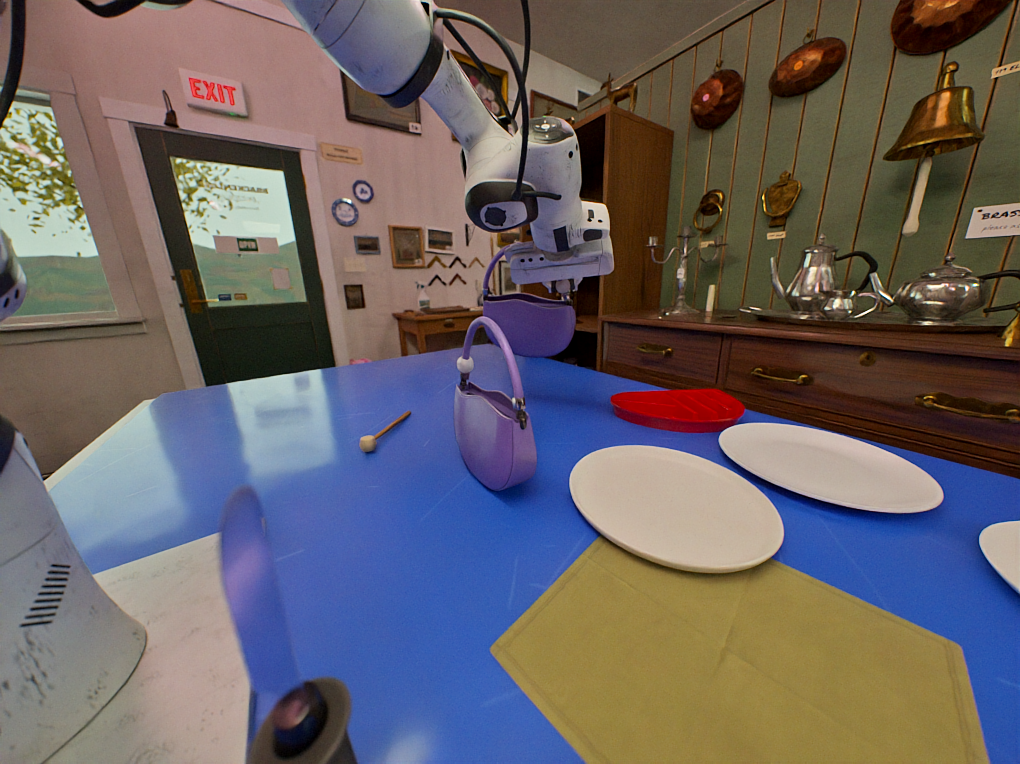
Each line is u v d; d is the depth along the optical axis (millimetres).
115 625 272
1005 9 692
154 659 279
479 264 3361
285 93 2247
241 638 139
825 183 973
